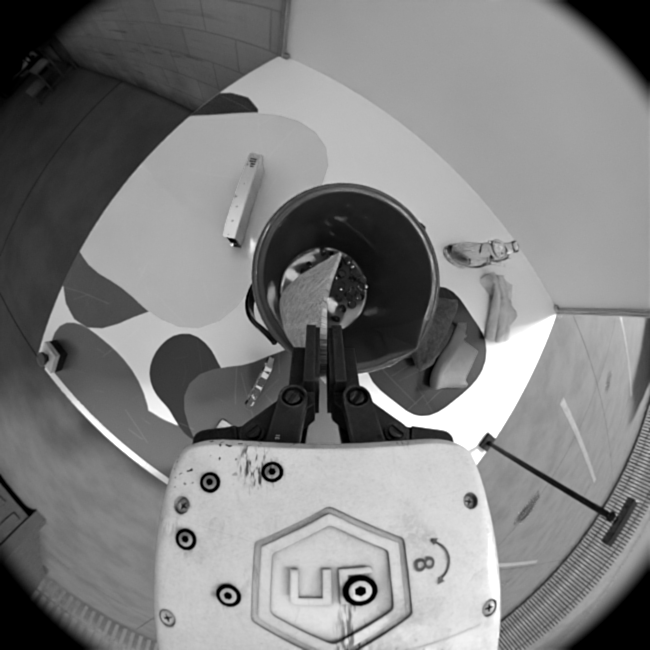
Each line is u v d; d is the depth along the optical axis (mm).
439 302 608
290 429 85
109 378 491
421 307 360
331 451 65
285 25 365
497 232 673
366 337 456
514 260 693
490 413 709
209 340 541
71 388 462
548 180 410
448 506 51
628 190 221
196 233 519
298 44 441
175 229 507
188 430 540
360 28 323
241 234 504
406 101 501
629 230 282
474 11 152
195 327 533
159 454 526
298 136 544
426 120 526
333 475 59
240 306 550
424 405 652
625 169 195
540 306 734
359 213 380
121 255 482
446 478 58
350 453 65
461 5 153
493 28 167
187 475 56
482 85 319
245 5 321
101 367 485
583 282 549
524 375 734
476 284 663
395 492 55
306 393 98
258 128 522
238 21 399
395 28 286
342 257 573
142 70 799
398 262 426
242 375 559
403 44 324
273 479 57
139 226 486
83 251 453
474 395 687
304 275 277
